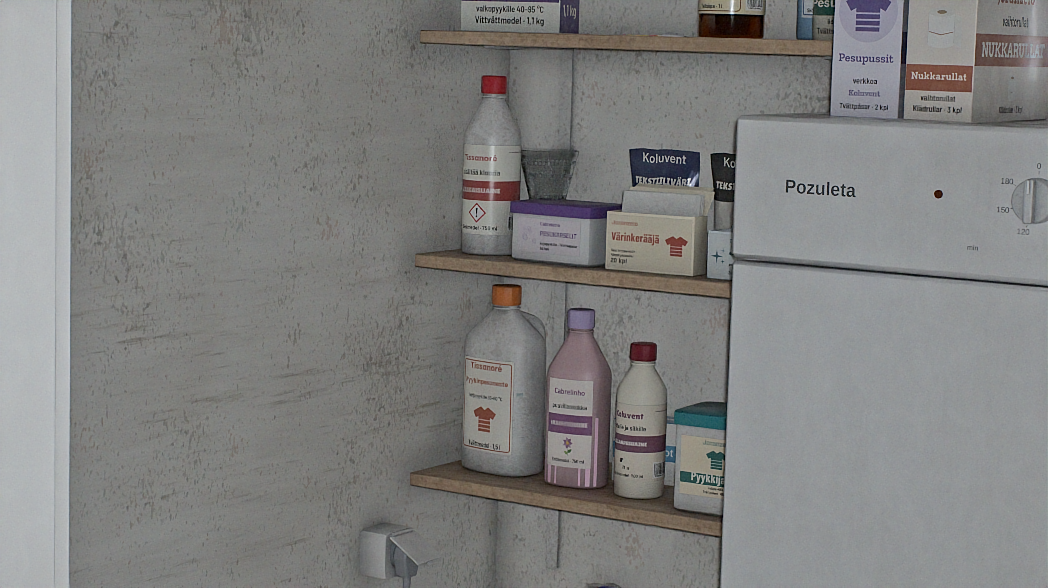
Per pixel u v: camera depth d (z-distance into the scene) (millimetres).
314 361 2818
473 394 2989
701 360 3005
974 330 2131
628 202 2824
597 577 3126
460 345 3094
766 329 2255
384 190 2912
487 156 2930
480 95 3082
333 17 2790
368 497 2942
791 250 2232
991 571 2141
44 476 1246
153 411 2570
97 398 2490
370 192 2887
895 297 2174
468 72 3053
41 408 1239
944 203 2137
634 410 2834
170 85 2546
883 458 2195
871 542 2209
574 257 2836
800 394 2240
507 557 3209
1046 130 2079
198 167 2599
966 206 2125
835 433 2221
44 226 1229
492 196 2935
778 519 2265
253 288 2703
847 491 2219
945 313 2146
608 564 3114
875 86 2265
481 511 3177
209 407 2653
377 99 2882
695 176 2910
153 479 2580
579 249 2830
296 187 2757
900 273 2187
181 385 2607
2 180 1200
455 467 3025
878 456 2197
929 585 2178
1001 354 2118
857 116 2278
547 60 3103
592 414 2889
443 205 3030
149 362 2557
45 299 1235
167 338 2580
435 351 3044
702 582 3032
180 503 2624
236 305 2679
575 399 2890
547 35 2805
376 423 2942
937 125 2139
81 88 2426
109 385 2504
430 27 2968
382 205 2911
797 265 2238
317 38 2766
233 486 2704
